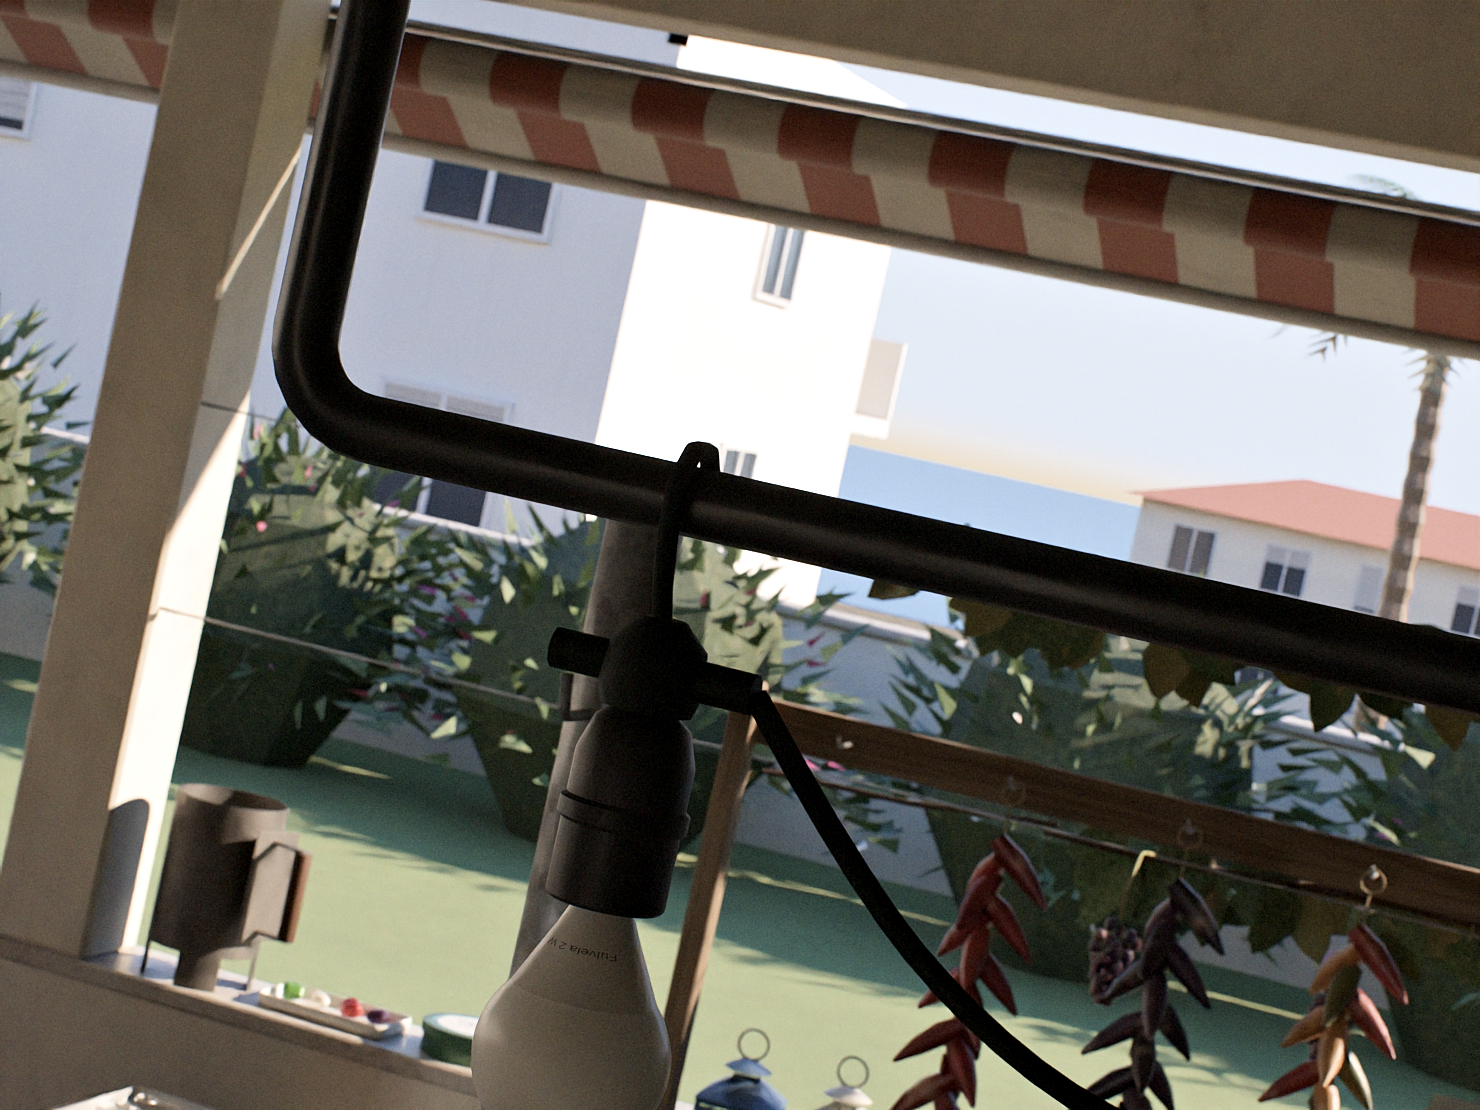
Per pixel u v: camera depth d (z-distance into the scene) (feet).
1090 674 38.101
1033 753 37.985
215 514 14.805
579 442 2.284
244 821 14.371
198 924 14.379
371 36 2.321
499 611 40.435
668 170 14.947
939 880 43.905
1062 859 37.689
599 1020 2.226
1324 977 12.056
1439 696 2.079
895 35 13.389
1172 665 13.063
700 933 12.824
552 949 2.256
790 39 13.543
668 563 2.230
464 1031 14.085
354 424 2.317
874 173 14.073
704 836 12.825
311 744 42.759
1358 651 2.089
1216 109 12.961
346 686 42.337
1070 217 14.112
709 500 2.231
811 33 13.505
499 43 14.679
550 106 14.511
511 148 15.268
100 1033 14.492
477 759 46.083
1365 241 13.316
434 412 2.315
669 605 2.247
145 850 14.893
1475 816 36.483
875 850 44.197
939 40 13.329
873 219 14.714
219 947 14.407
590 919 2.255
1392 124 12.739
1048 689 38.115
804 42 13.525
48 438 48.251
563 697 5.001
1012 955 38.814
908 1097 12.442
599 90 14.393
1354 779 42.158
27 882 14.622
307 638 41.505
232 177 14.349
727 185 14.887
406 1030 14.455
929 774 12.671
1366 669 2.089
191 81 14.421
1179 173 13.635
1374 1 12.768
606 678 2.248
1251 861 12.266
